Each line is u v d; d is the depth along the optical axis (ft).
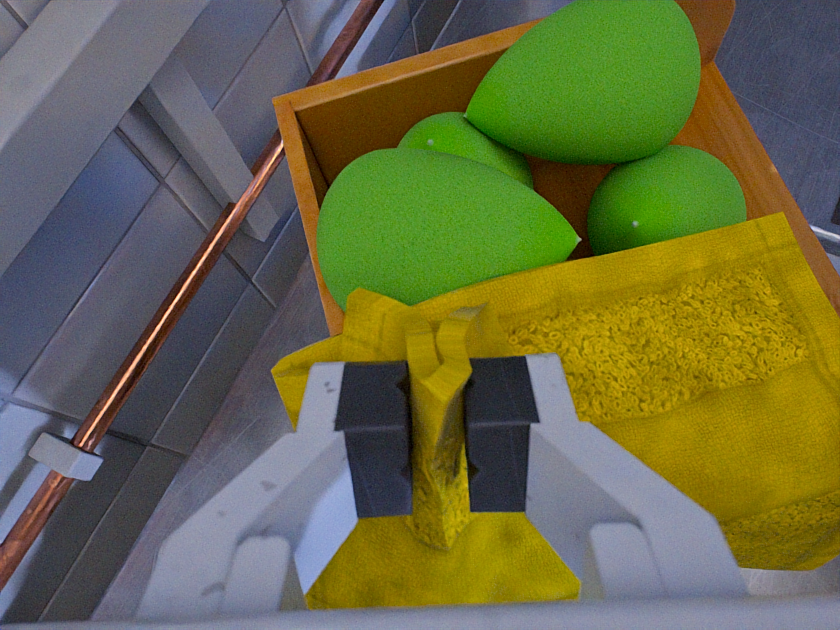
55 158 0.923
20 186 0.890
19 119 0.856
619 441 0.410
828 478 0.421
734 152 0.654
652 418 0.415
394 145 0.656
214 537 0.226
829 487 0.429
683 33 0.484
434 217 0.413
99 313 1.294
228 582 0.211
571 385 0.414
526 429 0.277
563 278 0.413
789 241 0.467
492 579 0.370
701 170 0.540
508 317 0.411
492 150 0.546
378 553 0.372
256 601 0.205
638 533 0.220
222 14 1.280
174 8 1.013
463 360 0.296
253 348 1.530
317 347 0.433
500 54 0.581
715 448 0.416
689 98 0.502
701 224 0.520
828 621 0.169
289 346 1.521
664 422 0.415
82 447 1.252
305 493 0.259
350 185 0.438
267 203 1.527
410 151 0.453
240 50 1.370
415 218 0.415
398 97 0.594
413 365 0.297
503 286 0.407
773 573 1.262
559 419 0.275
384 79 0.573
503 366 0.308
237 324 1.805
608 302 0.423
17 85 0.876
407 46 2.104
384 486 0.296
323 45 1.651
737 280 0.455
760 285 0.456
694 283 0.446
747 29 1.725
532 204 0.422
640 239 0.508
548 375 0.300
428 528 0.337
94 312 1.280
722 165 0.575
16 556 1.198
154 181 1.289
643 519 0.225
